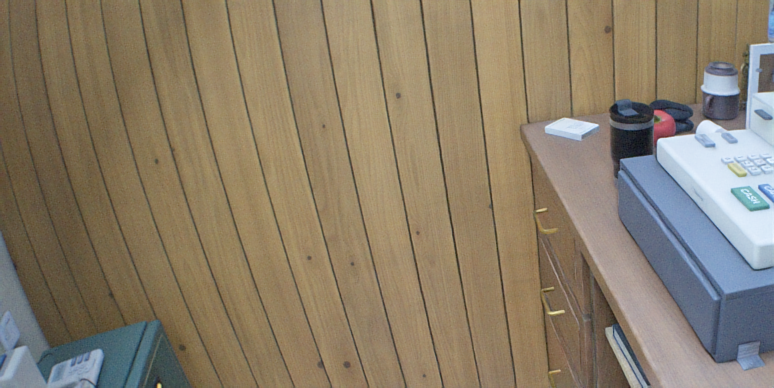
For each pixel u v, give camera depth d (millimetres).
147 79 1215
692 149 1039
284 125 1414
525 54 1483
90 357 1346
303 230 1595
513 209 1734
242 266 1598
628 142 1201
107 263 1447
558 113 1601
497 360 2031
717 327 856
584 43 1503
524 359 2057
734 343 865
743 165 976
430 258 1754
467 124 1555
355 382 1933
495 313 1923
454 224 1713
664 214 966
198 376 1753
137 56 1169
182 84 1260
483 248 1781
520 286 1890
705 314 865
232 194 1472
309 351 1820
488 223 1739
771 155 1020
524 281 1883
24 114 1099
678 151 1034
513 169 1663
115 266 1462
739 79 1663
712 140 1068
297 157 1474
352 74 1393
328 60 1354
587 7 1446
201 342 1691
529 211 1751
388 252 1707
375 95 1442
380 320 1827
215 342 1706
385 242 1687
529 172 1681
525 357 2054
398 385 1985
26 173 1195
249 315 1691
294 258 1634
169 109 1283
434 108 1539
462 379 2039
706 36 1564
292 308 1720
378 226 1653
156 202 1408
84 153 1249
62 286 1426
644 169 1087
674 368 877
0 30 902
